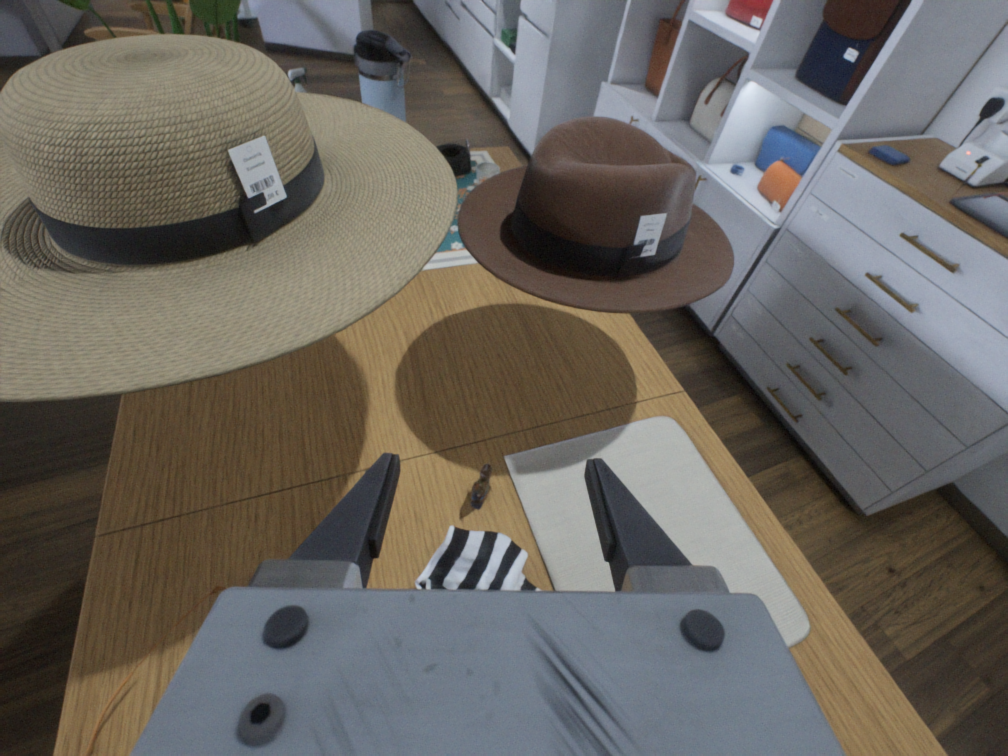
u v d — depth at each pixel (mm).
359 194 393
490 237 492
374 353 684
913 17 1218
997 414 1188
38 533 1322
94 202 273
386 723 61
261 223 327
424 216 375
